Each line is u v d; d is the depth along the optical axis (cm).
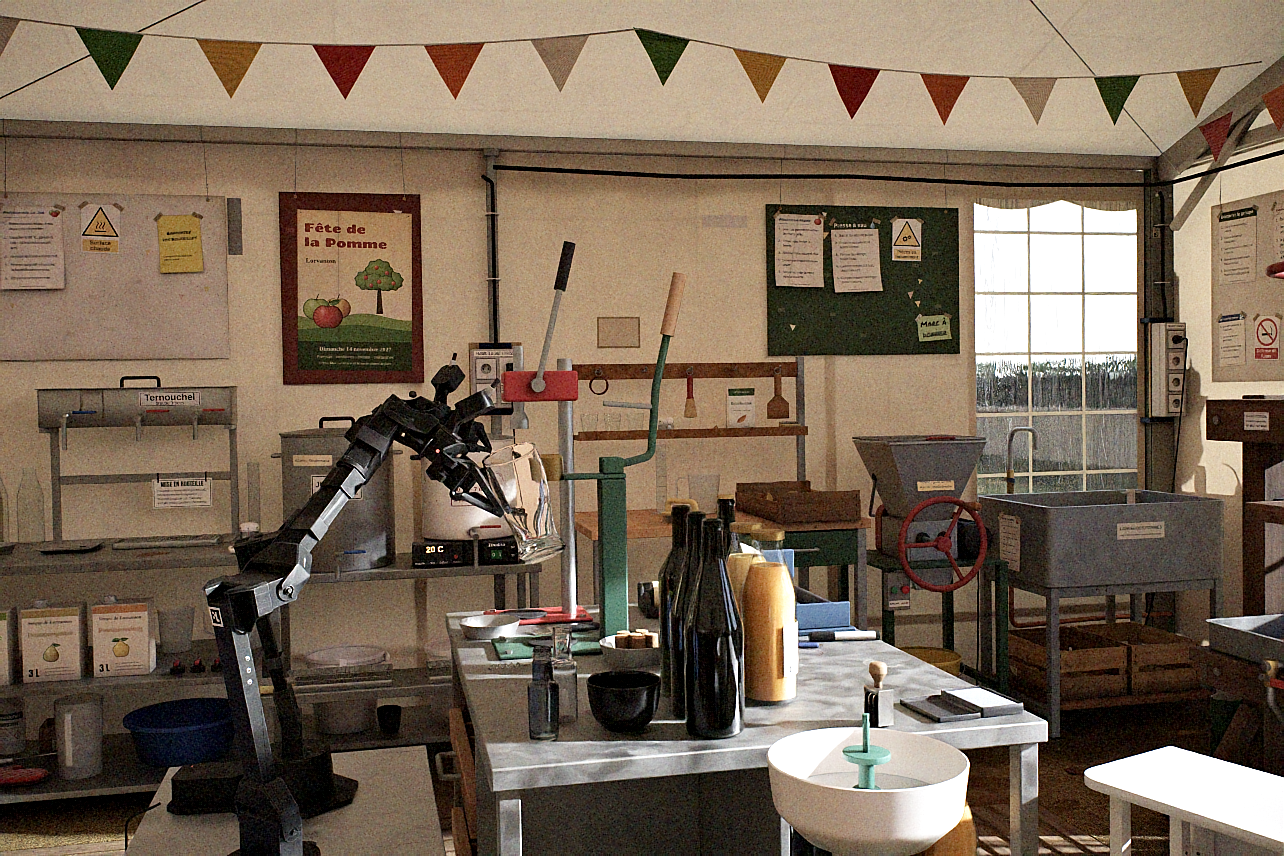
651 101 424.6
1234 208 464.9
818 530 424.8
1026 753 164.1
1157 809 154.2
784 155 462.3
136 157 415.1
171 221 416.4
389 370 434.4
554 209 448.6
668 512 397.0
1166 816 339.0
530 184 446.3
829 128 454.5
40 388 410.5
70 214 409.1
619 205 454.3
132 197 413.4
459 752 219.6
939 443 425.1
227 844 172.6
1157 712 452.9
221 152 421.2
